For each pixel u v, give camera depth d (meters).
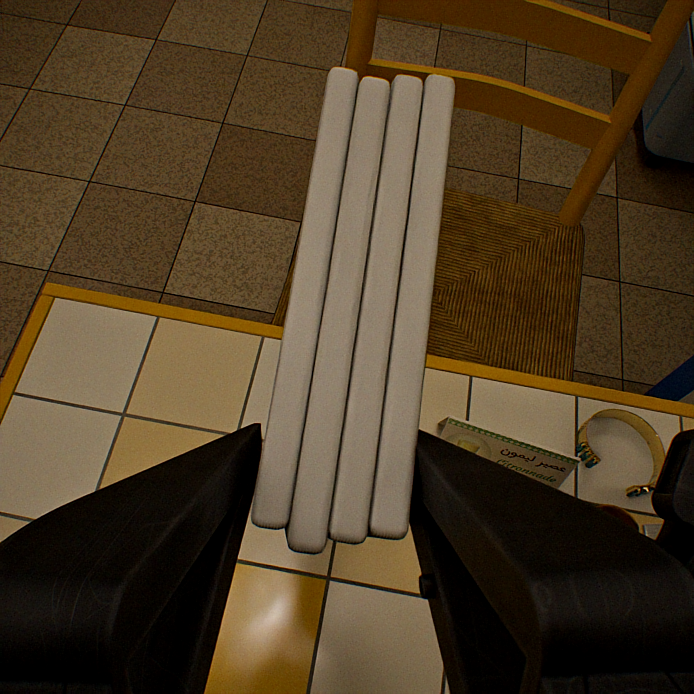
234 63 1.677
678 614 0.069
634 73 0.749
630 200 1.575
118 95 1.596
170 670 0.099
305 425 0.124
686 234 1.541
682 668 0.069
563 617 0.068
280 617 0.414
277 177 1.519
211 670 0.397
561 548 0.078
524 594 0.072
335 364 0.126
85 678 0.067
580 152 1.633
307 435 0.122
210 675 0.396
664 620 0.069
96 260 1.378
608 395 0.504
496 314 0.875
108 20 1.716
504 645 0.104
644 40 0.714
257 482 0.121
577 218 0.930
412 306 0.130
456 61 1.748
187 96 1.612
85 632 0.066
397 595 0.426
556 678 0.068
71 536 0.080
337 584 0.426
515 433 0.483
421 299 0.131
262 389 0.483
